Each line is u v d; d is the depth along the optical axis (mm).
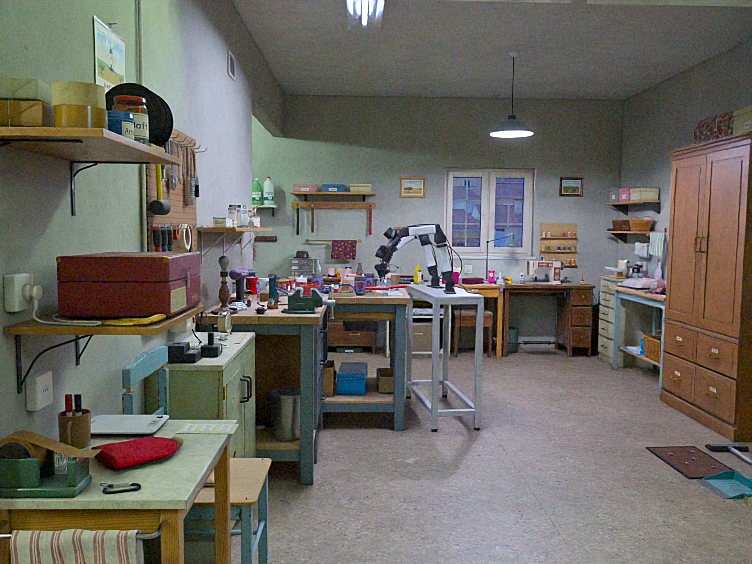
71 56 1846
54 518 1424
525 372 6125
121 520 1428
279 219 7186
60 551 1343
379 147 7147
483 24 4588
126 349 2304
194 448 1731
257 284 4477
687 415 4724
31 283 1570
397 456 3830
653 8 4223
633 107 6928
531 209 7325
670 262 5003
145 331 1510
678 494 3317
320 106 7093
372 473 3560
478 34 4824
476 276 7298
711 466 3690
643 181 6671
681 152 4805
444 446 4014
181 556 1447
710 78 5413
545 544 2775
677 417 4692
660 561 2642
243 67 4582
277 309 3560
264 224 7186
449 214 7283
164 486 1476
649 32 4734
